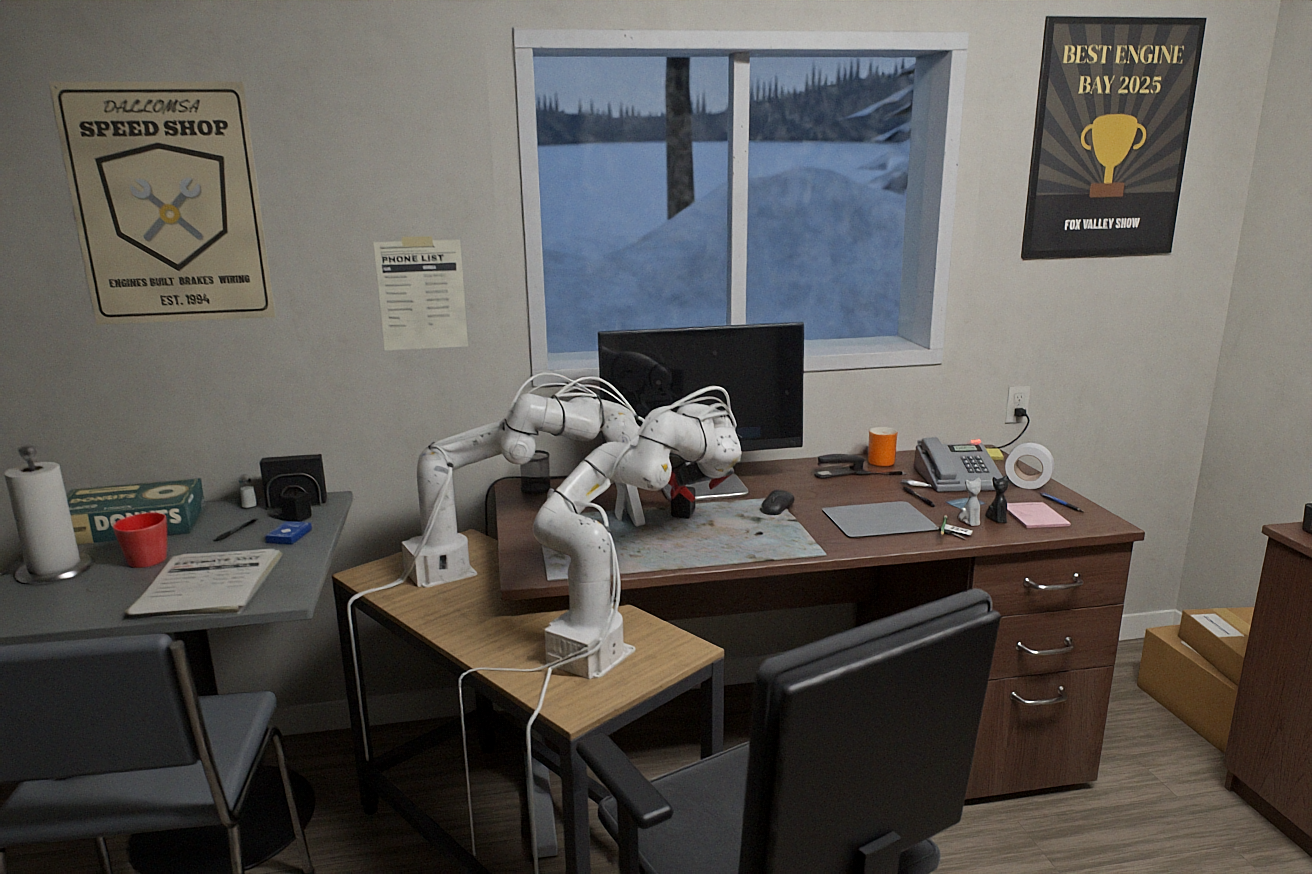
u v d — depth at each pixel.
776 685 1.211
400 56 2.258
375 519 2.589
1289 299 2.656
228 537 2.237
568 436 2.151
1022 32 2.513
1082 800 2.405
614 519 2.302
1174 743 2.628
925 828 1.470
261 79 2.219
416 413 2.522
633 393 2.384
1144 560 3.107
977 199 2.629
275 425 2.464
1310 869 2.167
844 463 2.596
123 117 2.189
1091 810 2.369
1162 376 2.909
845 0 2.406
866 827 1.382
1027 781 2.387
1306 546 2.108
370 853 2.258
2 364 2.301
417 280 2.419
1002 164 2.612
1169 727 2.700
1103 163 2.650
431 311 2.449
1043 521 2.242
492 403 2.552
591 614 1.771
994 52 2.515
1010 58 2.528
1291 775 2.206
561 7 2.291
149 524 2.135
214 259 2.315
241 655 2.636
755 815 1.286
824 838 1.336
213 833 2.303
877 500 2.412
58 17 2.110
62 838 1.650
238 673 2.650
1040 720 2.335
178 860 2.226
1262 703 2.277
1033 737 2.348
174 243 2.288
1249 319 2.800
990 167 2.609
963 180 2.606
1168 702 2.776
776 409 2.463
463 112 2.321
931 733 1.386
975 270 2.692
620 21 2.324
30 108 2.152
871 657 1.259
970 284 2.702
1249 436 2.830
